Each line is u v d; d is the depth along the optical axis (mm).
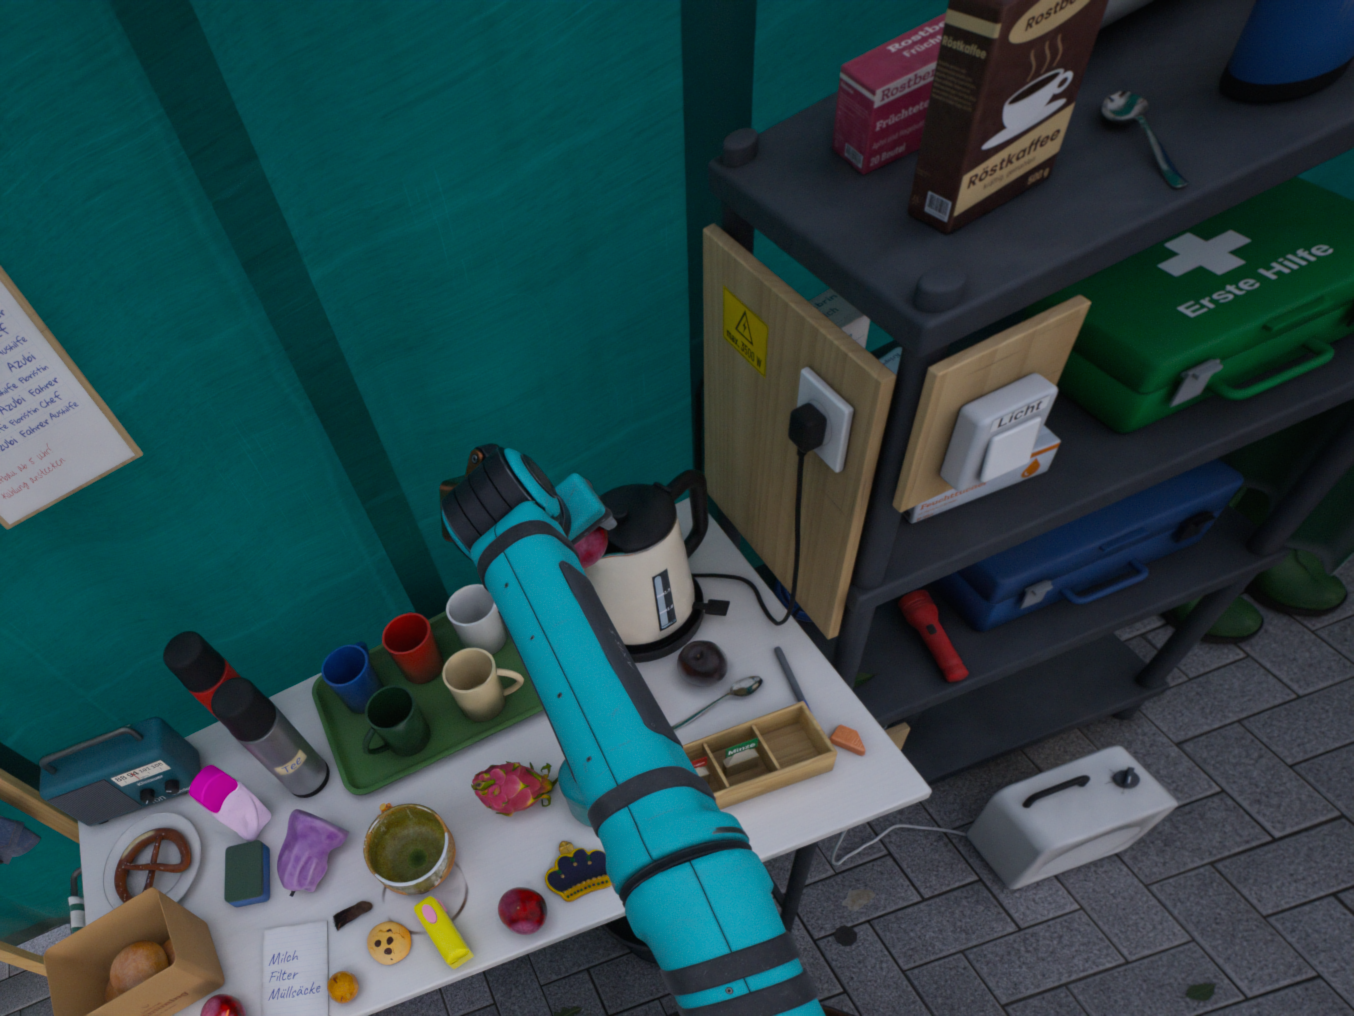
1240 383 942
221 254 995
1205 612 1317
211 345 1088
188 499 1237
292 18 847
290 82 894
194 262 996
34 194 897
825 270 776
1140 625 1669
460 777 1220
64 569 1343
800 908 1659
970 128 647
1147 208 655
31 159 878
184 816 1383
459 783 1216
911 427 785
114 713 1634
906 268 718
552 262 1099
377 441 1160
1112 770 1366
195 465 1204
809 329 816
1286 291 868
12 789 1493
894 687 1301
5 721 1561
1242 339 879
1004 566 1194
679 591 1113
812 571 1042
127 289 1008
